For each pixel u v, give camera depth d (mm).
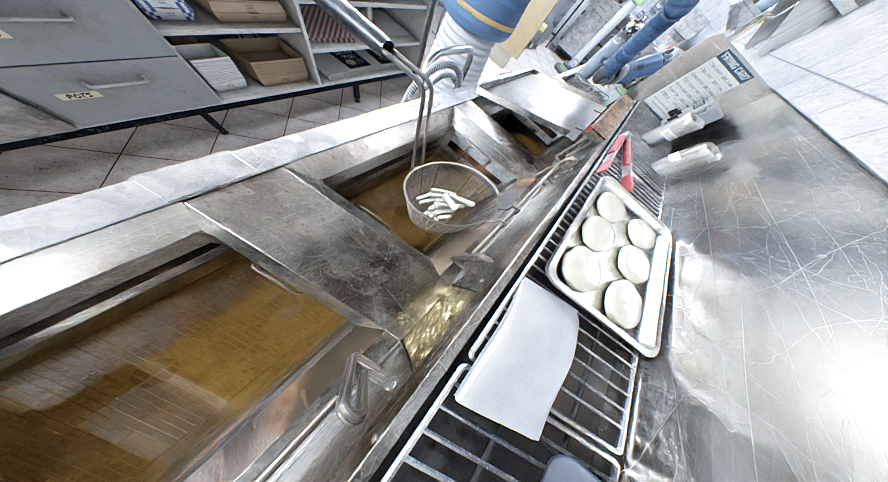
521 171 580
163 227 249
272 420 229
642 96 705
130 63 643
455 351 171
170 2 632
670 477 168
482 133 554
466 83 1103
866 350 160
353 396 240
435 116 503
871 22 567
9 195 717
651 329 249
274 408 239
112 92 670
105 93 662
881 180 234
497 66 2569
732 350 205
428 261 376
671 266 322
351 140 371
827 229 238
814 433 146
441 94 525
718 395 187
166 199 240
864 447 132
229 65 855
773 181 333
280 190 298
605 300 249
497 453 172
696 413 186
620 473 185
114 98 684
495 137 558
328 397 240
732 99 606
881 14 569
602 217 306
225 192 270
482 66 1045
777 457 147
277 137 1161
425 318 299
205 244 310
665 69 629
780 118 452
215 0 678
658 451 182
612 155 394
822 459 137
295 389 251
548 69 3238
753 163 392
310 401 235
